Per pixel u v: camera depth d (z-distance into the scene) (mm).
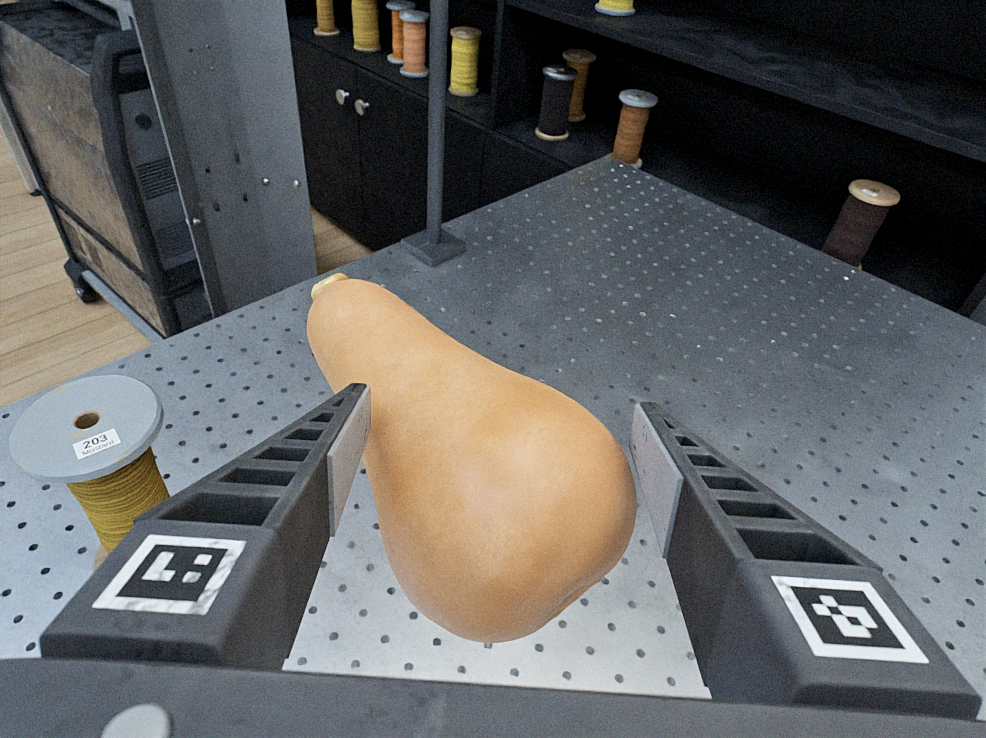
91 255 1706
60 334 1818
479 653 438
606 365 669
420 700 65
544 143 1500
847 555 99
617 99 1661
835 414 638
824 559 103
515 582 140
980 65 1118
